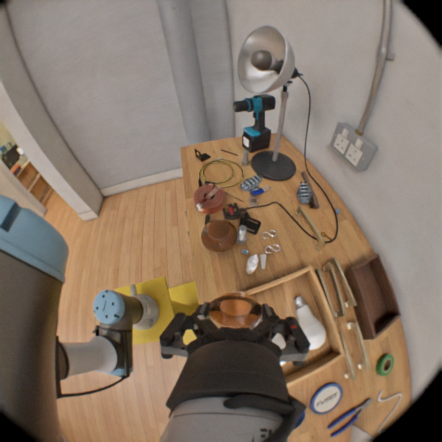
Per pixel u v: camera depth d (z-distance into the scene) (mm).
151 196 1879
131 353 264
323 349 210
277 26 386
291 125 653
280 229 429
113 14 531
